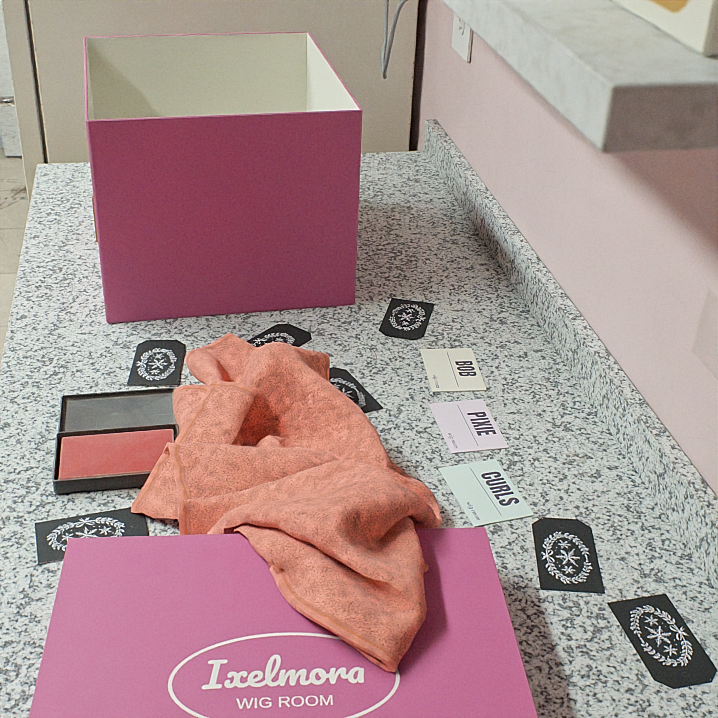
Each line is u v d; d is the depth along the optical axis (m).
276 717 0.664
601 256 1.057
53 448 0.964
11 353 1.100
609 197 1.029
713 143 0.301
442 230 1.397
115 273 1.129
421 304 1.219
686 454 0.910
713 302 0.848
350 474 0.826
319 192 1.131
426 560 0.792
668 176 0.908
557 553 0.866
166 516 0.872
